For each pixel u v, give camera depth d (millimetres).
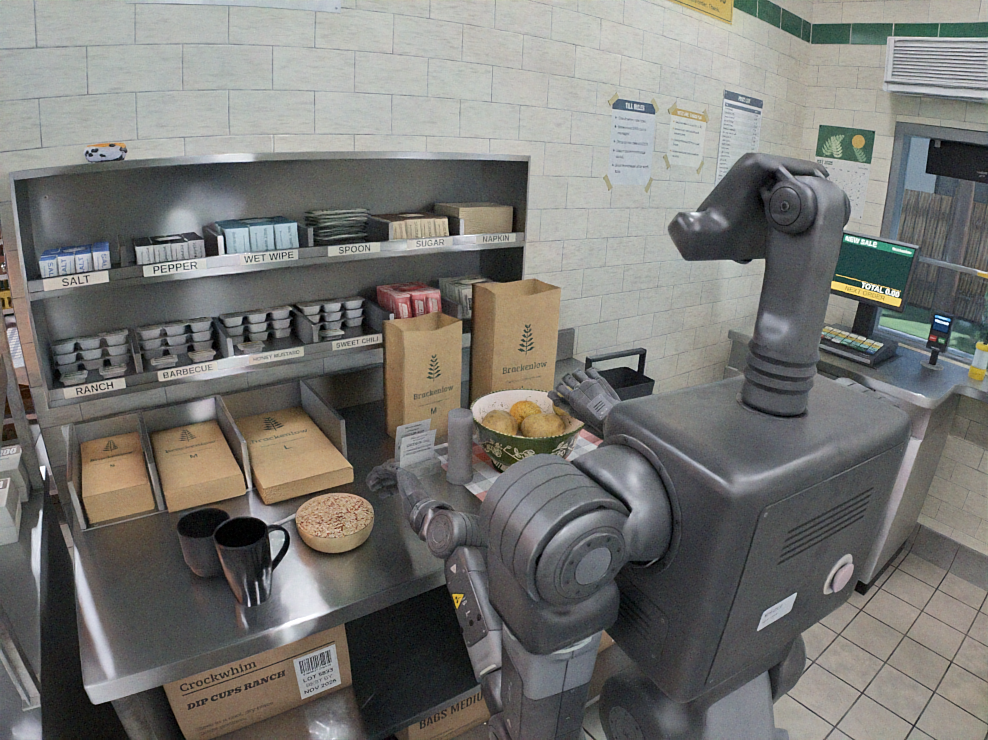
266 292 1355
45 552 925
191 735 941
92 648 716
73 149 1015
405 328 1371
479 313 1440
